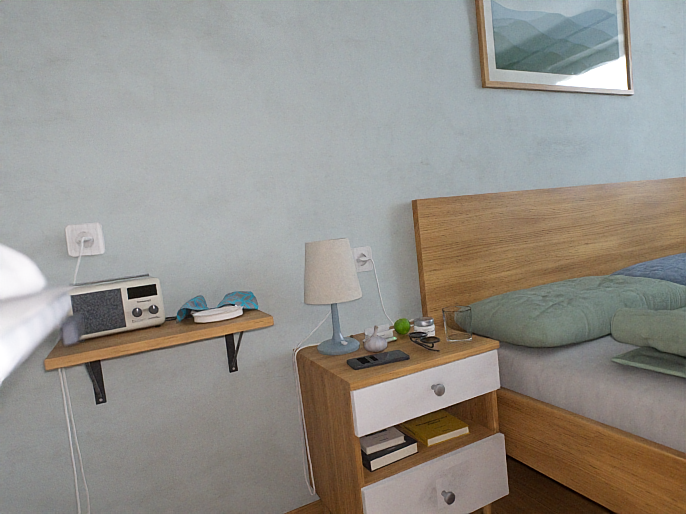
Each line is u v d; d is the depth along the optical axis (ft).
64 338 1.571
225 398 4.154
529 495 4.585
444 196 5.243
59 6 3.507
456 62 5.278
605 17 6.435
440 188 5.214
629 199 6.588
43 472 3.529
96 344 3.067
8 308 0.977
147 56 3.795
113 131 3.694
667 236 7.047
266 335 4.316
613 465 3.187
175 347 3.948
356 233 4.731
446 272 5.095
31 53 3.433
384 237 4.887
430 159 5.140
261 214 4.268
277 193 4.334
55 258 3.532
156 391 3.886
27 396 3.471
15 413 3.439
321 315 4.571
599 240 6.300
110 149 3.687
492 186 5.575
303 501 4.528
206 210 4.040
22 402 3.457
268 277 4.312
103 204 3.673
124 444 3.783
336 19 4.572
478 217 5.291
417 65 5.031
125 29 3.716
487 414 4.070
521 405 3.904
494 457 3.920
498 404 4.161
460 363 3.724
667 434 2.981
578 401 3.570
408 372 3.483
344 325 4.692
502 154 5.638
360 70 4.709
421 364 3.537
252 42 4.192
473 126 5.416
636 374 3.385
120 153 3.720
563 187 5.943
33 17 3.434
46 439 3.533
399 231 4.973
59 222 3.539
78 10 3.564
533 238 5.711
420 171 5.082
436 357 3.633
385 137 4.864
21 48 3.404
